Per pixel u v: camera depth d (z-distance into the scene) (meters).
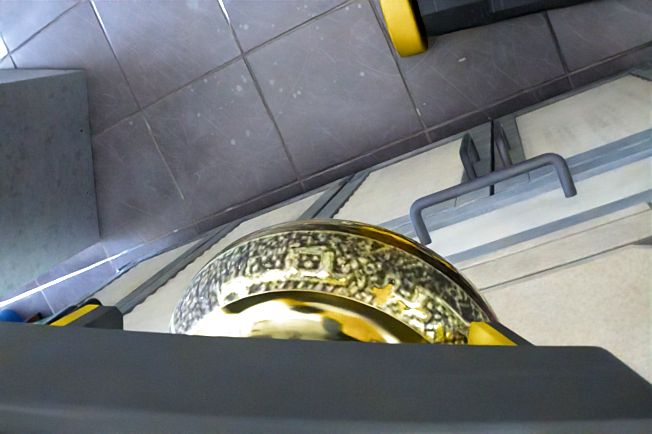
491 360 0.072
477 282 0.368
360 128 1.207
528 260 0.364
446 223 0.555
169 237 1.432
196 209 1.384
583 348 0.077
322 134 1.235
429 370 0.068
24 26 1.363
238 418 0.055
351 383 0.064
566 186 0.453
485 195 0.573
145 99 1.330
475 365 0.070
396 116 1.178
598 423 0.056
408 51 0.994
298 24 1.174
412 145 1.188
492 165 0.716
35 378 0.059
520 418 0.057
